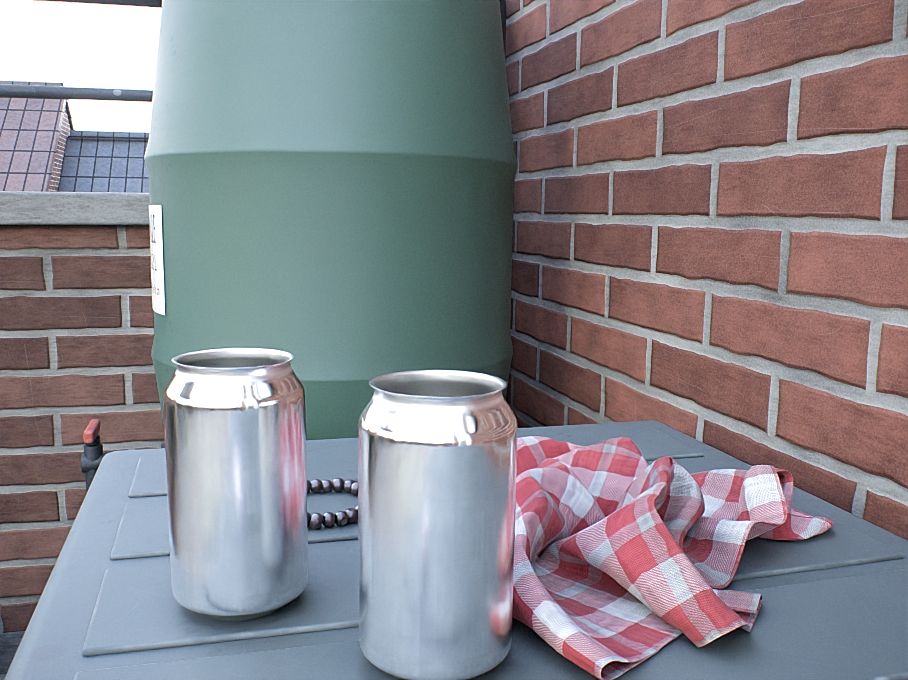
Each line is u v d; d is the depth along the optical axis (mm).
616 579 408
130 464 642
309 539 495
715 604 369
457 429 318
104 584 428
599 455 555
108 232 1297
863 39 608
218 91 872
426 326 920
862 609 411
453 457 317
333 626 392
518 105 1311
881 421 603
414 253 900
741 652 370
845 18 625
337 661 359
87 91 1406
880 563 475
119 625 386
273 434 378
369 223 875
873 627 393
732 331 780
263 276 879
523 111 1290
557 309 1184
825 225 655
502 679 347
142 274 1321
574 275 1124
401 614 328
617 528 409
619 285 999
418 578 324
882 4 589
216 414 367
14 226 1260
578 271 1111
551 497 472
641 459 547
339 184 862
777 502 484
